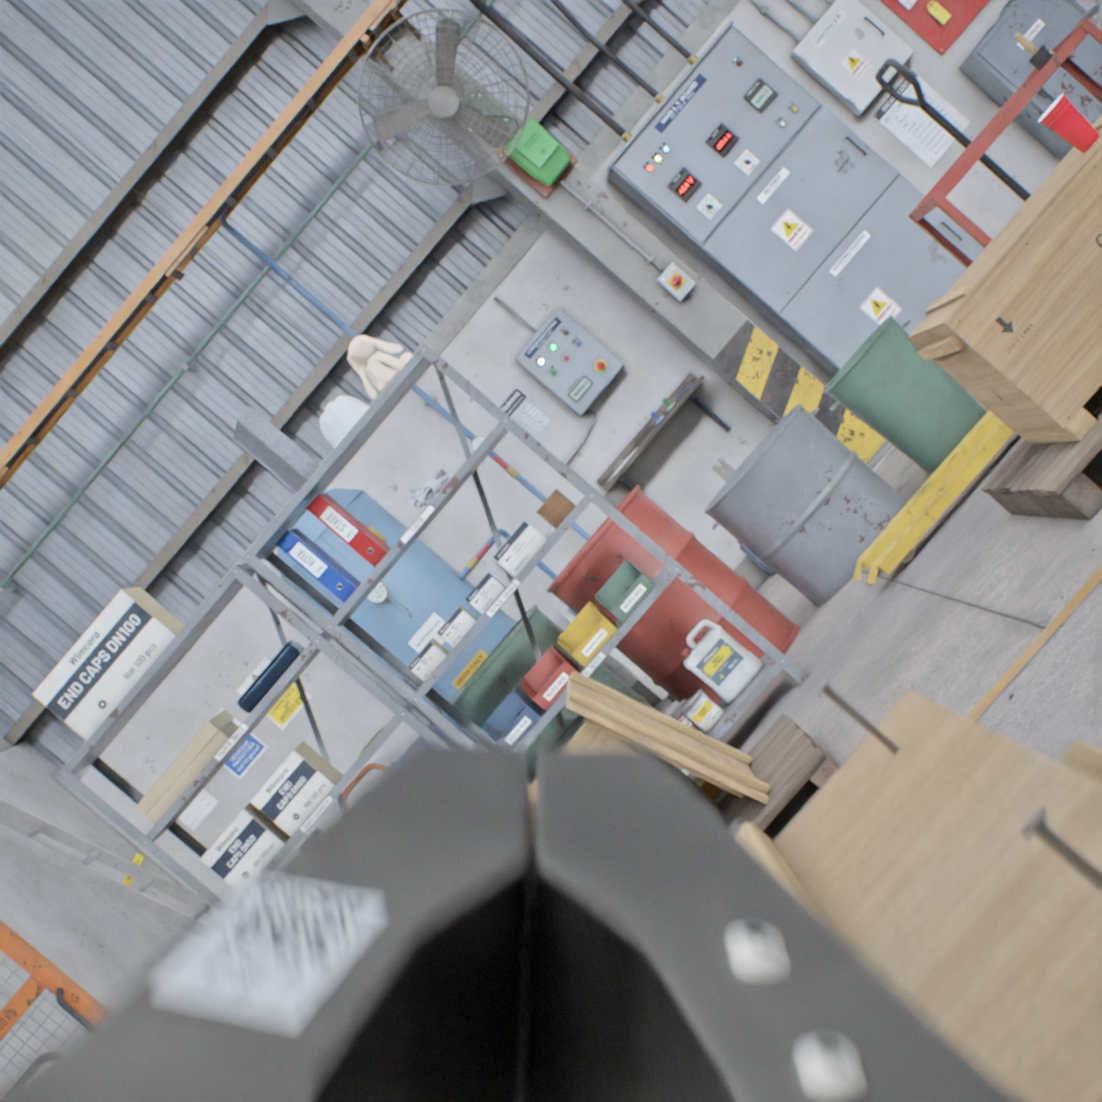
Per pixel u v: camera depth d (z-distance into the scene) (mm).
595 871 145
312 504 7563
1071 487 5473
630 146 10296
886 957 512
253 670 10998
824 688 663
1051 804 489
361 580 10263
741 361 10313
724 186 10297
